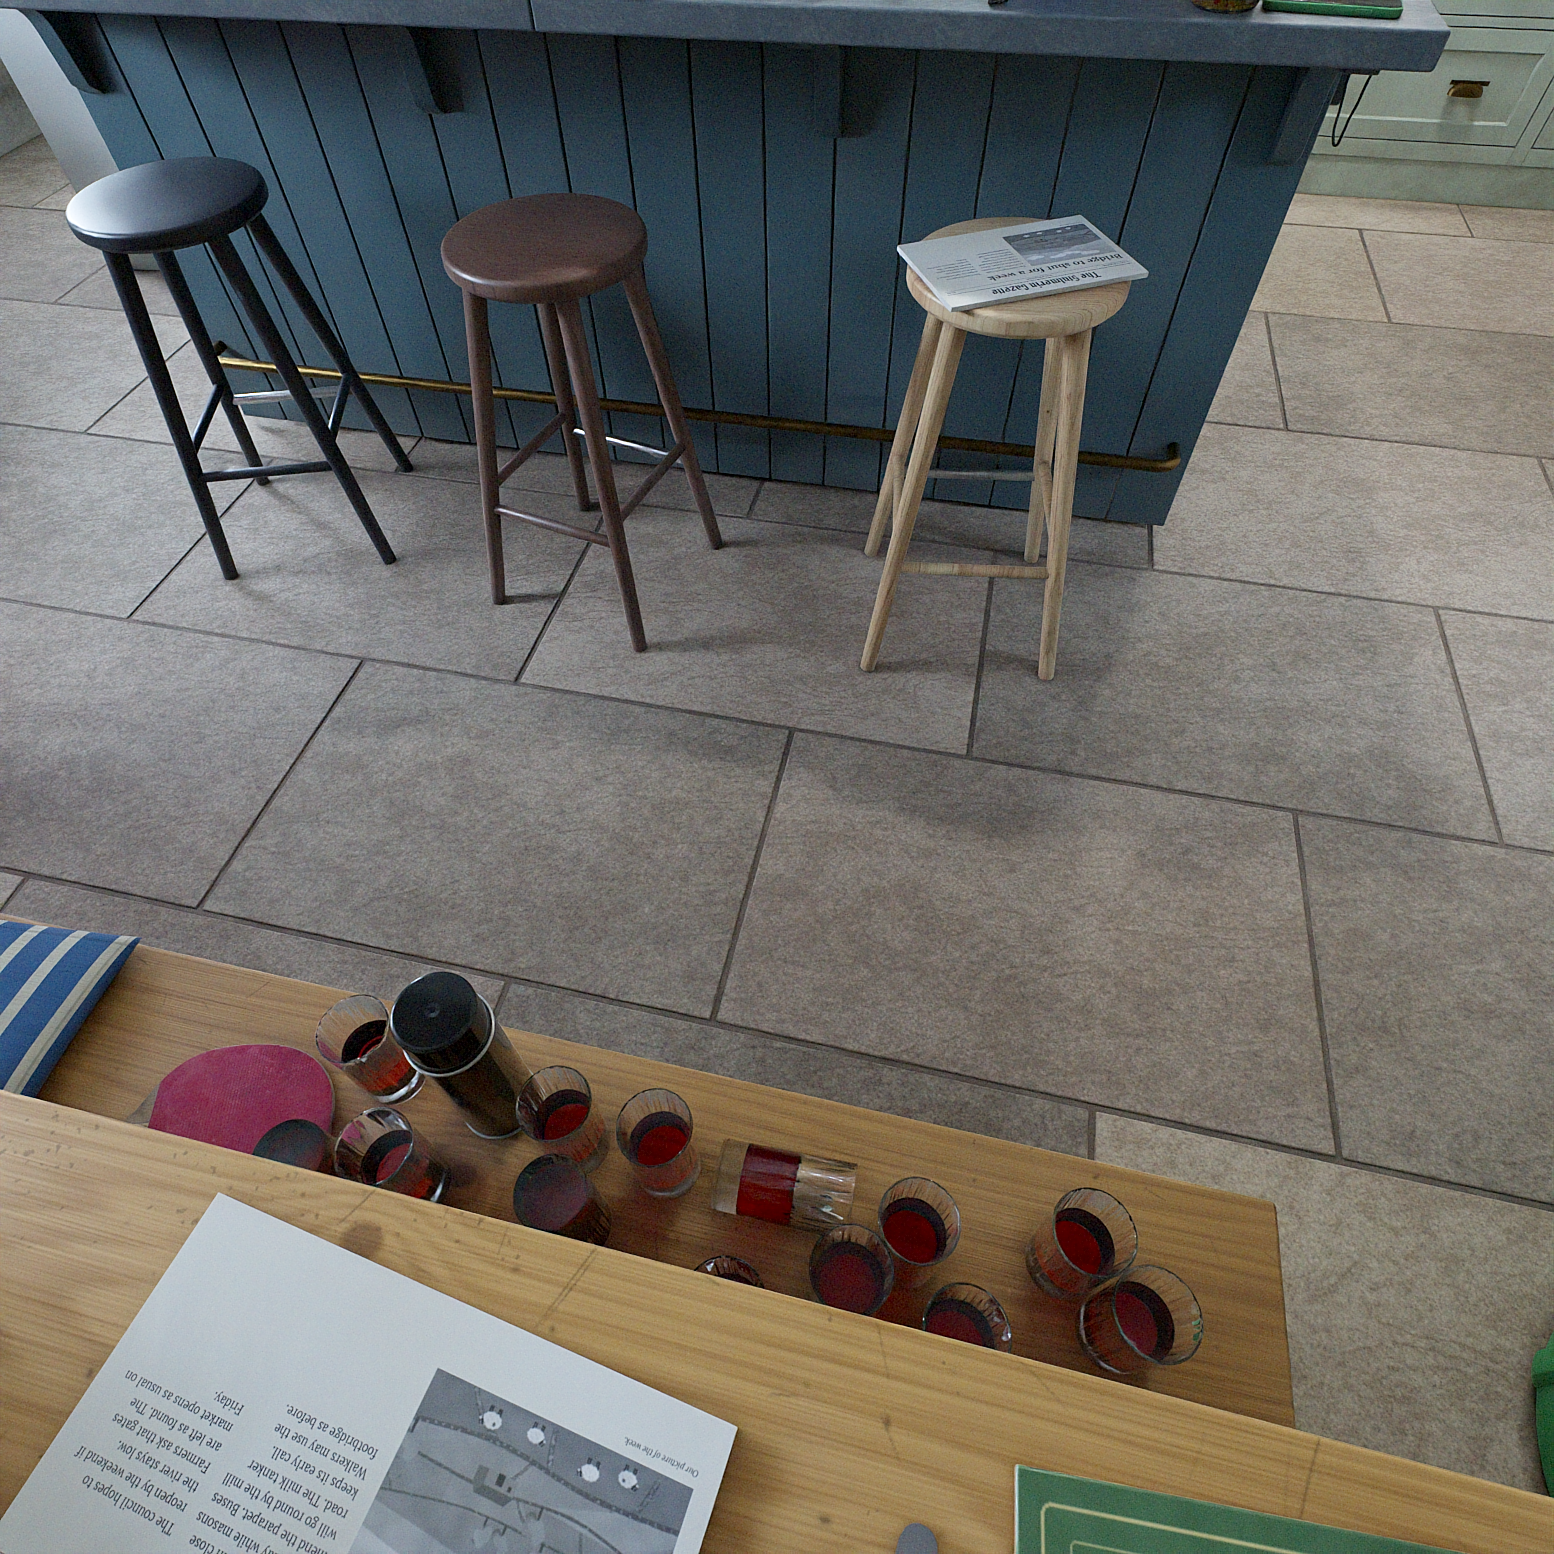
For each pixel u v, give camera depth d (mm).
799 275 1689
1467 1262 1121
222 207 1477
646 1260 465
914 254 1305
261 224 1638
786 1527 401
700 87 1491
